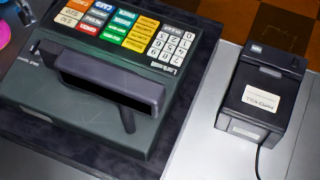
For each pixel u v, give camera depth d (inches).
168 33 36.62
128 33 36.32
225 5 89.33
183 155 38.38
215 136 39.12
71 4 37.55
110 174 33.25
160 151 34.00
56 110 32.52
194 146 38.73
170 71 34.19
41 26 35.92
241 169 37.84
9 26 43.21
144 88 23.62
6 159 38.27
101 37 35.55
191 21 39.10
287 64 36.52
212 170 37.81
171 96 33.05
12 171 37.82
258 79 35.93
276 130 34.35
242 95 35.32
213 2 89.65
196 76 36.76
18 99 32.91
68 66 24.20
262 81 35.85
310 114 39.99
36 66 34.08
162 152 33.96
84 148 34.12
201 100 40.61
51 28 35.88
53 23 36.25
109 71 24.06
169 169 37.85
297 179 37.45
